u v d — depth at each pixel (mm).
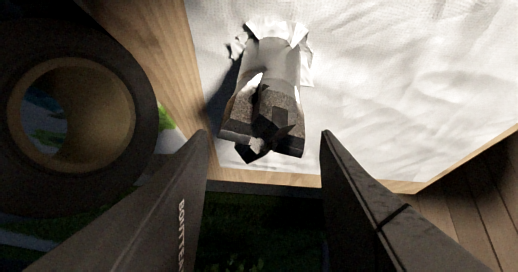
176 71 178
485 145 254
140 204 54
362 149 263
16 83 106
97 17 145
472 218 1178
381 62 167
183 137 248
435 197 1205
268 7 135
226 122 112
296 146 126
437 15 139
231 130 114
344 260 69
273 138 116
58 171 115
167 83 189
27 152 106
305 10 136
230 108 117
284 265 9892
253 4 134
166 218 57
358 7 136
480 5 134
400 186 350
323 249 5435
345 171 71
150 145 163
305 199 3246
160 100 205
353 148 262
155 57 168
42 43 117
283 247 6310
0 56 103
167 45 160
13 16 141
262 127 113
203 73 178
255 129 116
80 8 136
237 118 114
